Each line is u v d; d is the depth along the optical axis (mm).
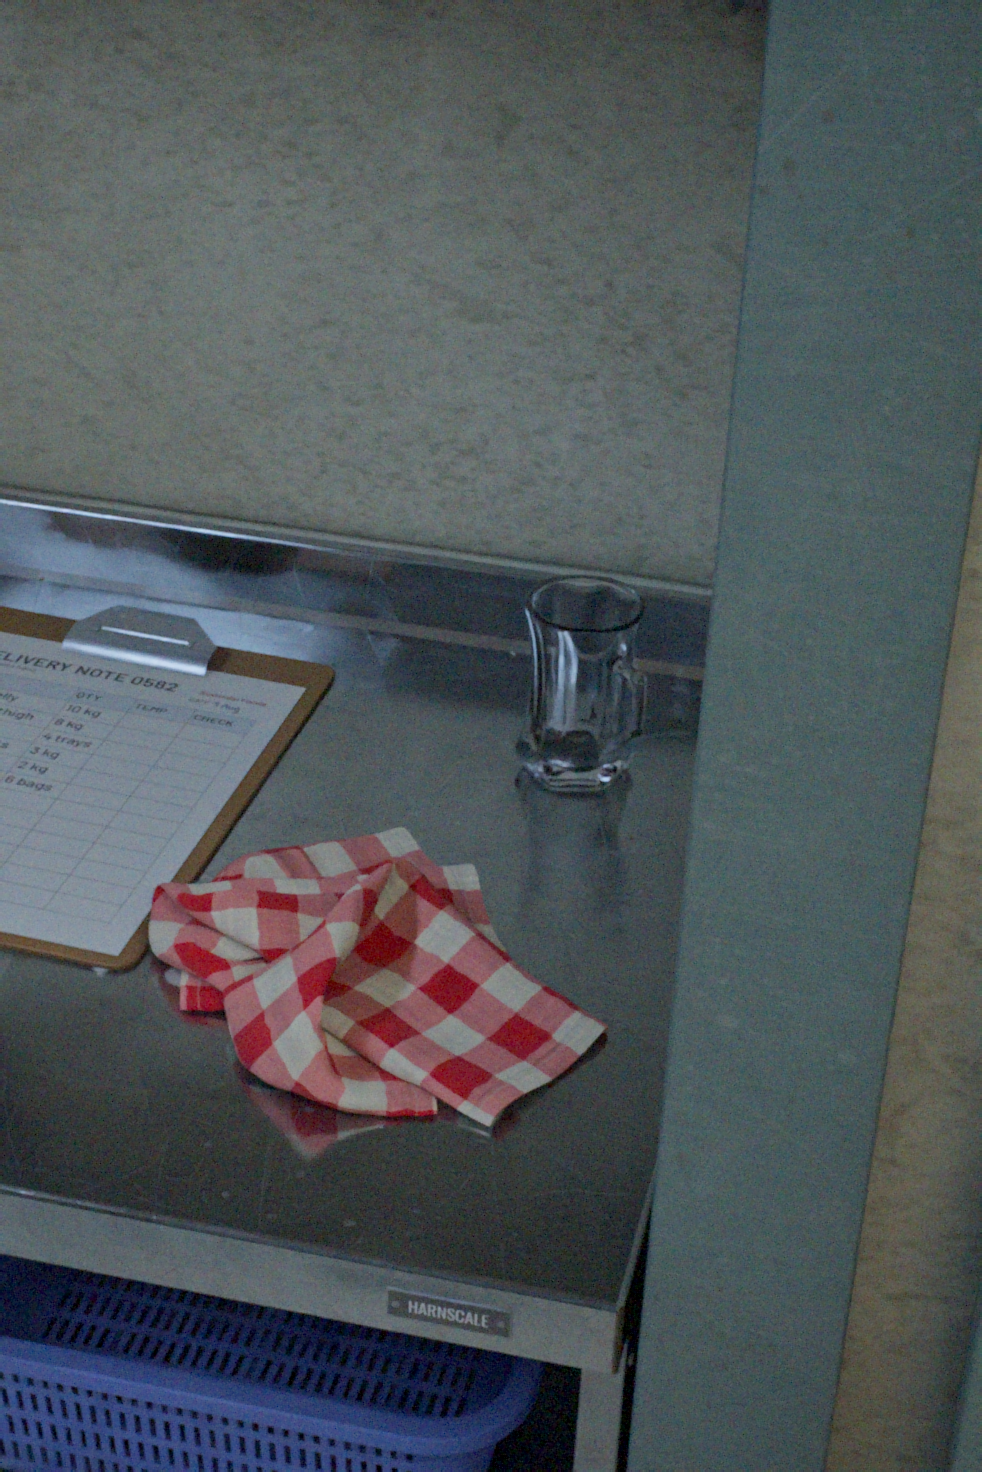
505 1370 1593
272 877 1349
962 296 782
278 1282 1150
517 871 1389
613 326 1495
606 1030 1275
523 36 1422
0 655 1554
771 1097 947
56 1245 1170
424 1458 1409
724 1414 1031
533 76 1432
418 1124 1209
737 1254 988
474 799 1448
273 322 1542
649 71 1416
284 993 1231
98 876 1362
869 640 846
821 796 879
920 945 926
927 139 761
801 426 814
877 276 785
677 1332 1015
